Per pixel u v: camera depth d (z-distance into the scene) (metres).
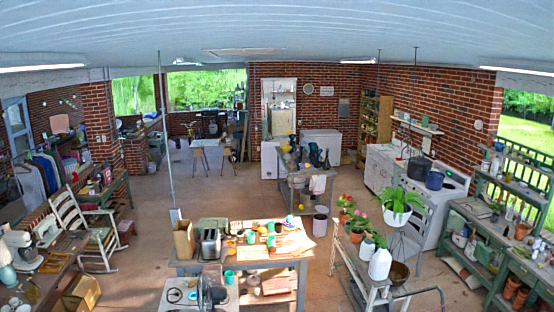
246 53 3.329
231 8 0.747
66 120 4.255
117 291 2.878
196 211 4.794
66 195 3.129
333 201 5.120
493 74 2.821
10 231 2.041
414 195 2.036
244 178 6.214
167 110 9.600
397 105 5.216
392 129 5.480
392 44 1.702
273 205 5.013
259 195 5.403
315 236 4.065
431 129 4.021
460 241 3.061
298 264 2.496
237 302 1.966
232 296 2.024
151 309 2.680
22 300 1.692
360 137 6.376
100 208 4.175
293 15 0.872
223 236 2.709
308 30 1.256
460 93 3.464
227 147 6.046
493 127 3.011
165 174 6.448
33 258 2.078
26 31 0.632
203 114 9.417
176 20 0.877
